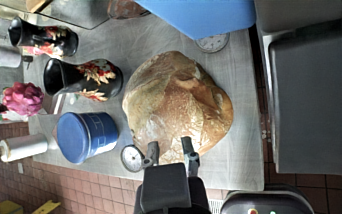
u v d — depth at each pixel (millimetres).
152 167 139
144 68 301
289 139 309
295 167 374
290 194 877
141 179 411
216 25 188
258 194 945
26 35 377
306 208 782
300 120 269
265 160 1100
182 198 110
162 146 279
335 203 929
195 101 259
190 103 258
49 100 505
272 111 304
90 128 368
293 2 132
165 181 124
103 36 450
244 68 303
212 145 284
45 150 600
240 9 154
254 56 1110
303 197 914
